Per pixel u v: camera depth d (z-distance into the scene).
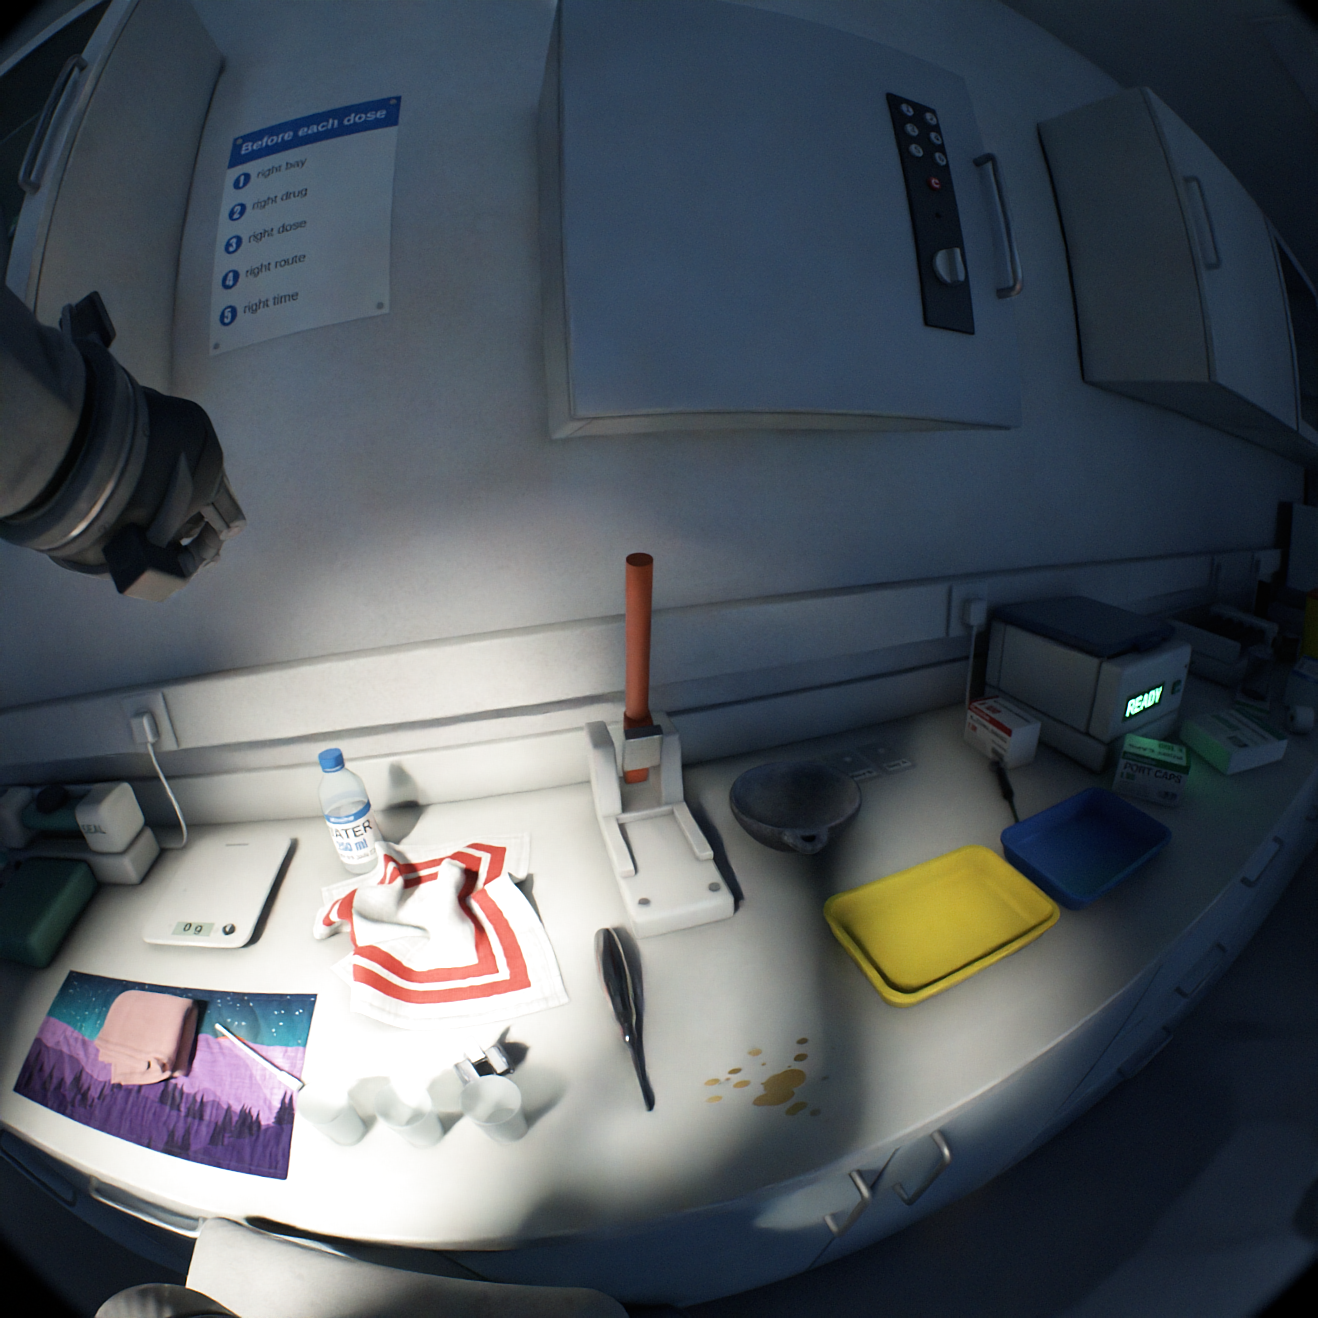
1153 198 0.538
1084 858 0.518
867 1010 0.402
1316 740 0.572
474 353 0.632
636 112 0.365
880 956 0.456
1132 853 0.501
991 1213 0.610
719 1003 0.431
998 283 0.497
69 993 0.292
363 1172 0.247
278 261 0.515
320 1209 0.203
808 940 0.493
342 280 0.552
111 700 0.551
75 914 0.399
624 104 0.360
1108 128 0.537
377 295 0.573
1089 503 0.962
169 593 0.145
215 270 0.487
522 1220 0.233
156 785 0.626
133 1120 0.200
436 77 0.482
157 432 0.118
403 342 0.604
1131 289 0.682
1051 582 0.914
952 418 0.526
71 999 0.287
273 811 0.692
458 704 0.698
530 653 0.705
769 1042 0.385
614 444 0.711
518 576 0.725
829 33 0.363
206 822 0.664
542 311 0.616
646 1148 0.297
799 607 0.785
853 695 0.886
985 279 0.492
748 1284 0.485
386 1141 0.279
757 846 0.644
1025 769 0.724
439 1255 0.252
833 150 0.414
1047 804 0.636
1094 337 0.810
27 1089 0.146
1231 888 0.409
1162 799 0.570
